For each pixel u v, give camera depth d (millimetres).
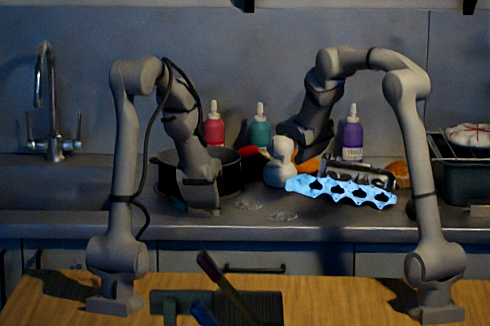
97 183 3289
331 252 2873
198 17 3296
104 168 3278
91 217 2879
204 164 2765
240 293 1741
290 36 3307
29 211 2911
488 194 2963
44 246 2877
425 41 3307
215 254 2878
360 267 2882
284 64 3328
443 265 2412
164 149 3135
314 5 3290
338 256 2875
